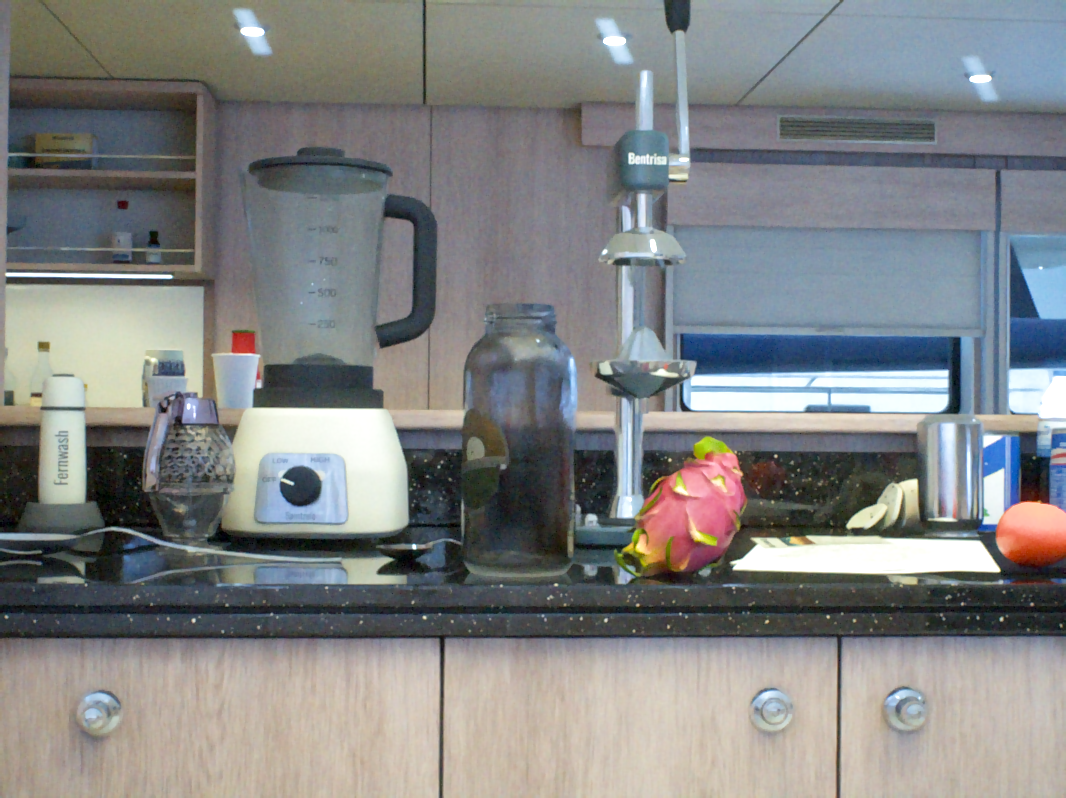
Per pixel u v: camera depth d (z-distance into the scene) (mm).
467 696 1156
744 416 1743
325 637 1150
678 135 1592
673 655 1168
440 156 4561
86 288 4473
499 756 1157
